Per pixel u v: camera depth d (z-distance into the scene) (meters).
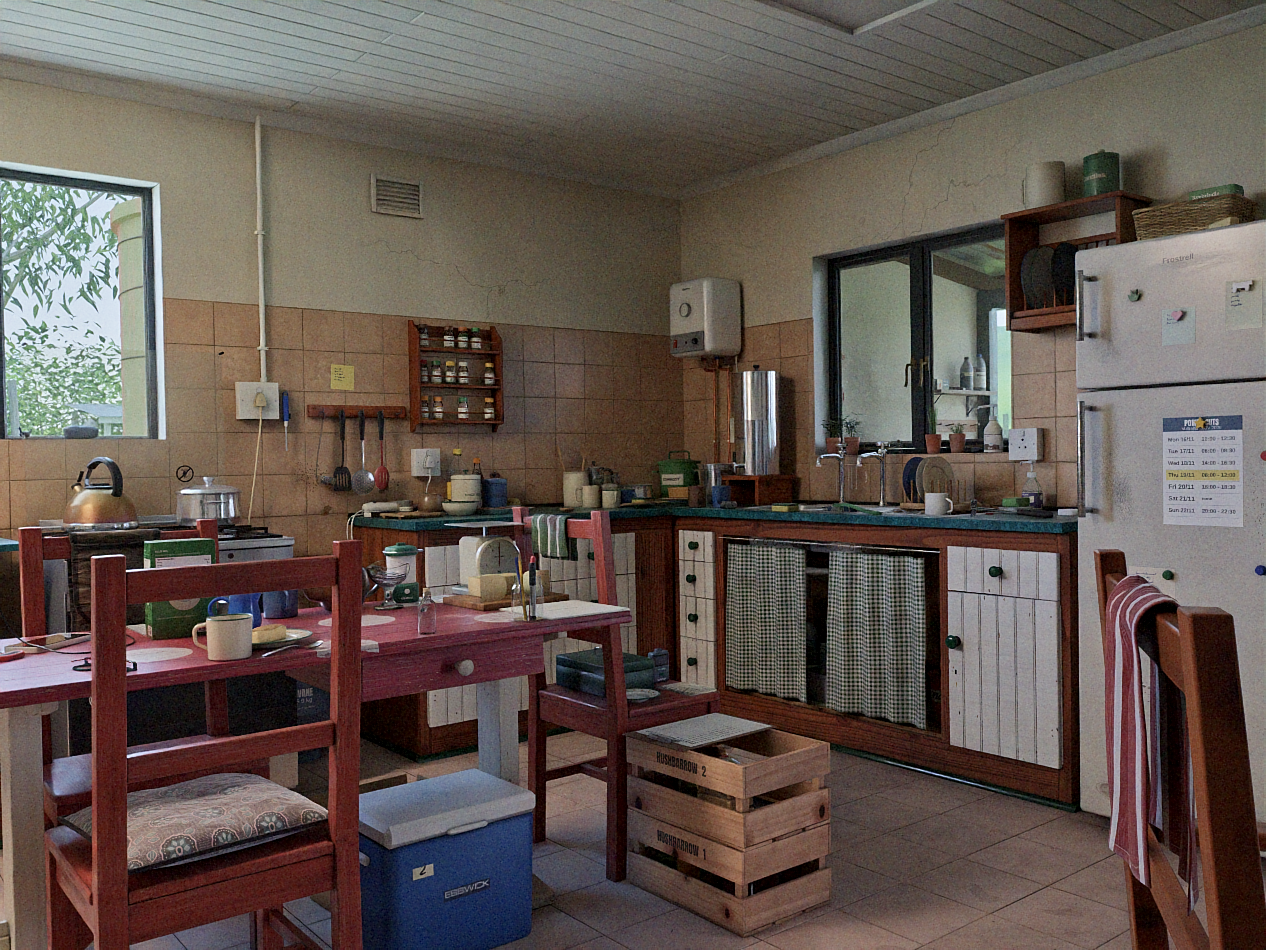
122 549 2.569
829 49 3.671
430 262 4.693
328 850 1.907
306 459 4.348
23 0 3.181
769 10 3.312
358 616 1.901
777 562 4.287
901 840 3.131
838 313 4.934
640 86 4.006
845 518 4.000
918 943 2.474
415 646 2.330
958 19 3.437
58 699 1.898
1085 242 3.840
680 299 5.221
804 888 2.640
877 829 3.227
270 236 4.255
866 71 3.888
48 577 3.341
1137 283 3.064
